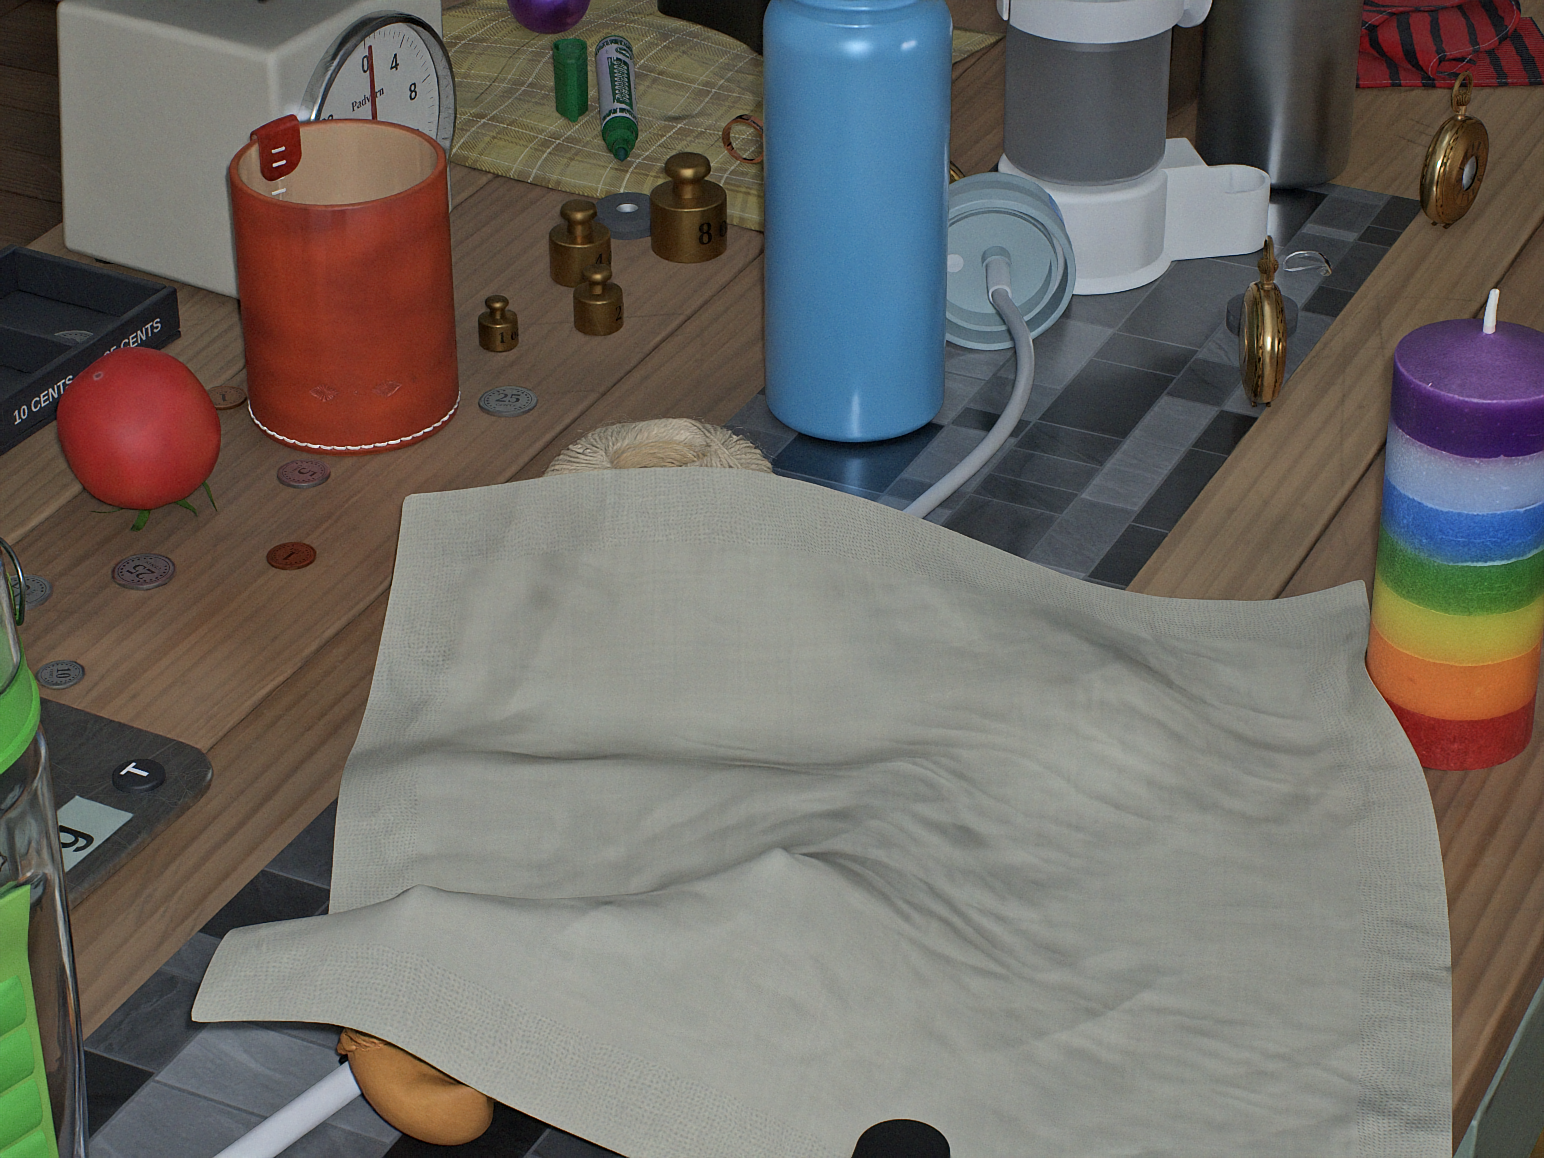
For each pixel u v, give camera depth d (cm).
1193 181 156.3
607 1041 104.7
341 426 142.9
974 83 175.5
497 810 119.8
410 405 143.5
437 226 141.4
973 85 175.3
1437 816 121.9
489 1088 103.3
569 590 126.9
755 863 108.7
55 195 340.2
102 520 139.6
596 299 152.0
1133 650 128.8
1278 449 143.9
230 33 149.0
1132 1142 107.2
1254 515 139.4
